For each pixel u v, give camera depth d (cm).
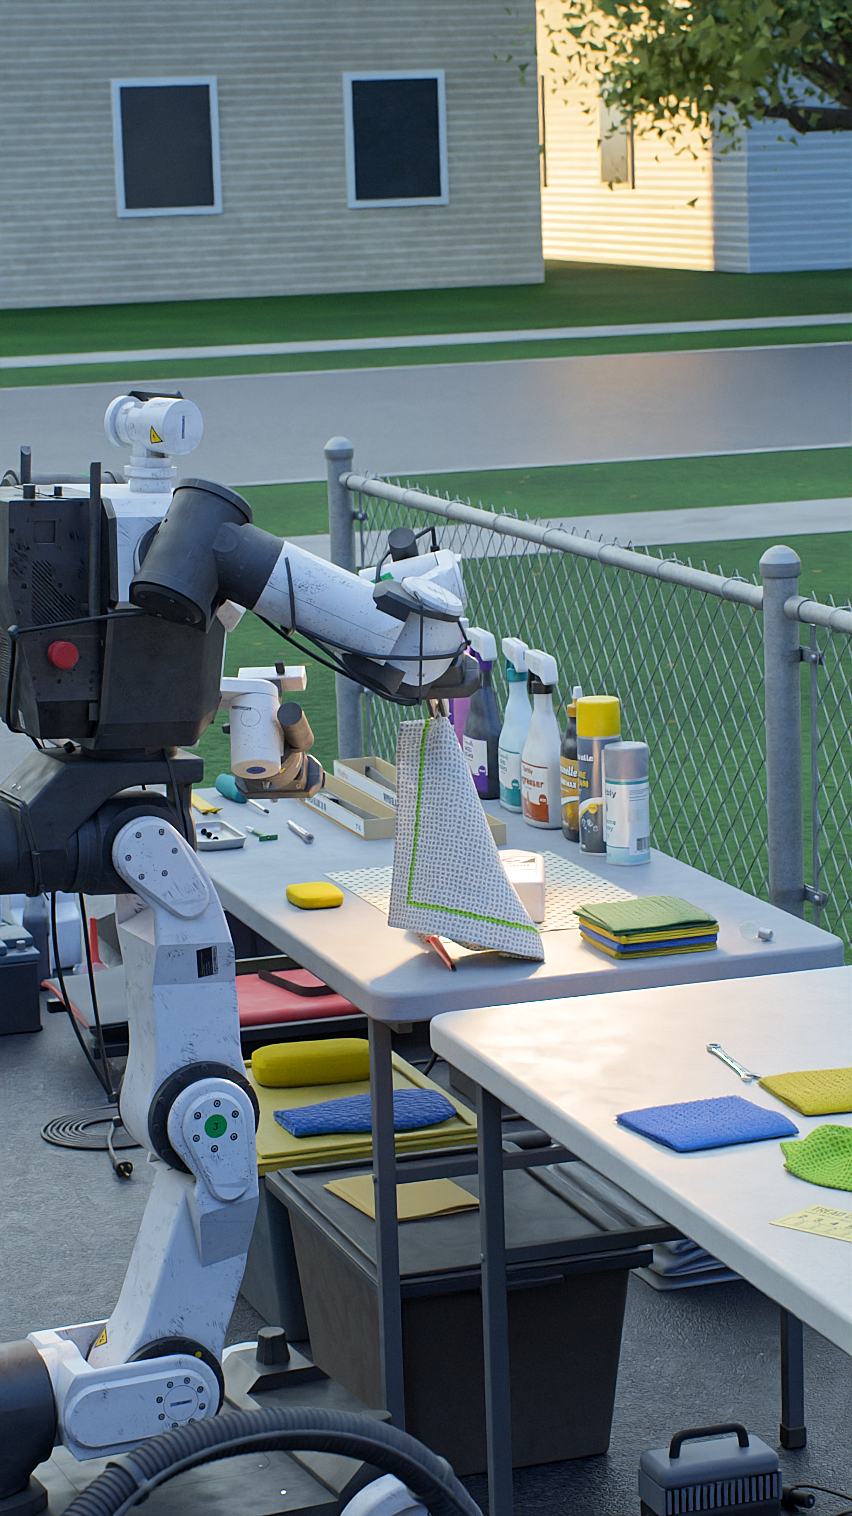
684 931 465.7
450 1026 432.4
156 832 426.4
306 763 484.5
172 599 402.4
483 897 459.6
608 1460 489.9
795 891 607.8
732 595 618.5
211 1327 443.1
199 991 435.6
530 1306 481.6
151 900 428.4
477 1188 513.3
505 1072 411.5
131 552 414.8
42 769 426.8
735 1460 461.0
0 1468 431.5
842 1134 375.5
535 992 455.8
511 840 542.7
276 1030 695.6
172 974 433.1
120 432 428.0
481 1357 481.1
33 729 421.2
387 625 407.3
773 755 604.4
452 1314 478.0
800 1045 418.4
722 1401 510.9
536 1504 475.2
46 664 416.2
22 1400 432.0
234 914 514.0
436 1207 502.1
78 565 416.0
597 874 516.4
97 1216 607.6
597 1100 397.8
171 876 428.0
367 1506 429.6
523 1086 405.5
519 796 562.2
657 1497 459.4
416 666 412.5
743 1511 462.0
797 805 605.9
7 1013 730.9
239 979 726.8
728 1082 403.5
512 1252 433.3
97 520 411.9
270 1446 252.0
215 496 405.9
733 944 470.2
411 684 413.4
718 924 467.9
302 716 466.8
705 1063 411.8
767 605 600.2
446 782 460.0
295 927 488.6
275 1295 540.8
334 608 406.4
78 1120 664.7
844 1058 412.1
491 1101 428.7
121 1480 245.1
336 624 406.9
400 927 463.9
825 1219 352.3
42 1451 434.4
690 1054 416.0
